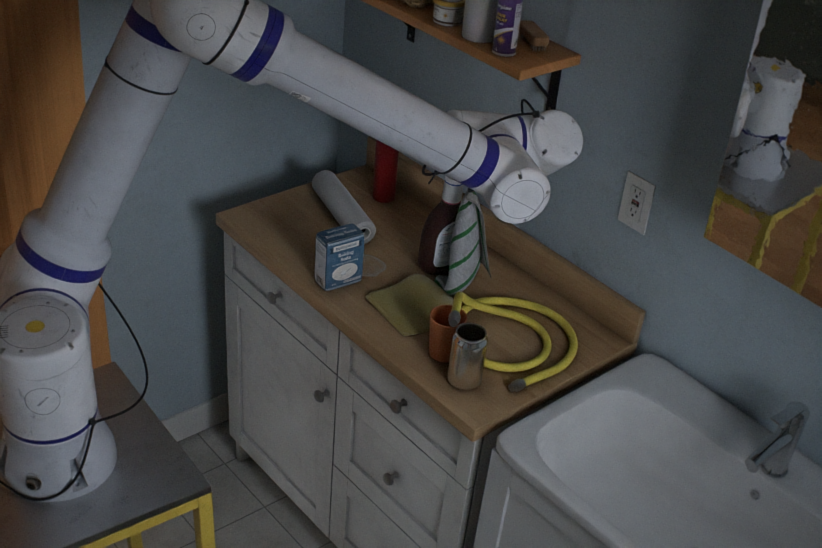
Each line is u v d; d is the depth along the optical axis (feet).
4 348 4.957
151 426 5.914
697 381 6.710
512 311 7.158
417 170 8.287
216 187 8.613
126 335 8.785
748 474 6.098
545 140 5.783
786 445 5.863
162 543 8.771
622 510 6.343
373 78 4.937
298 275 7.436
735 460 6.153
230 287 8.405
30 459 5.284
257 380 8.640
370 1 7.304
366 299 7.257
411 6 7.139
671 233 6.574
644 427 6.631
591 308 7.234
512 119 5.801
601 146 6.808
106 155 5.154
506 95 7.359
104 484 5.516
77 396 5.183
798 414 5.720
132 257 8.412
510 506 6.325
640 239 6.803
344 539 8.292
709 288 6.467
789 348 6.105
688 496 6.431
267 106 8.523
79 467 5.384
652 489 6.499
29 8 6.135
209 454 9.697
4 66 6.271
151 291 8.723
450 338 6.614
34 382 4.984
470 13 6.610
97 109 5.076
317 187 8.198
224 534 8.914
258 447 9.072
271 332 8.089
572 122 5.861
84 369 5.175
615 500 6.406
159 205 8.326
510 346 6.934
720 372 6.609
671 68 6.141
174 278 8.816
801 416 5.735
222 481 9.428
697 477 6.408
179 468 5.662
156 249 8.533
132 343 8.873
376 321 7.061
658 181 6.520
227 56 4.554
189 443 9.795
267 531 8.981
